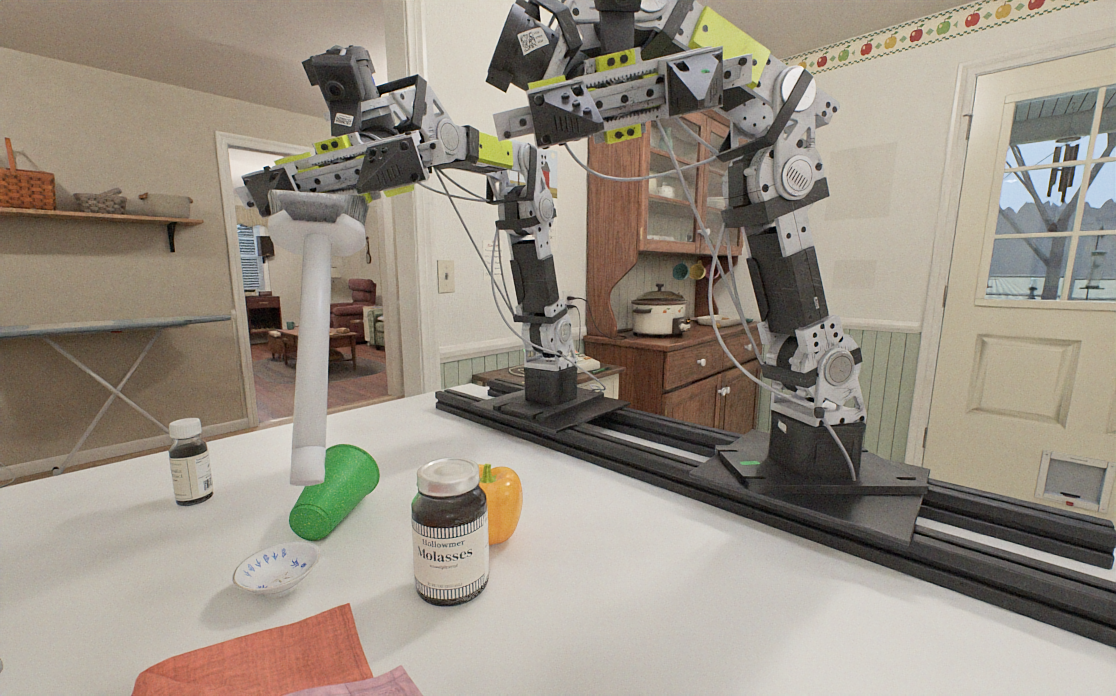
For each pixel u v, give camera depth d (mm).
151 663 369
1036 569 421
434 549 415
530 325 860
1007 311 2136
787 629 400
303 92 3110
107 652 380
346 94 438
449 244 1639
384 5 1492
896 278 2403
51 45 2450
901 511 505
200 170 3131
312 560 466
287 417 3748
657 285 2185
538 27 417
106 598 443
